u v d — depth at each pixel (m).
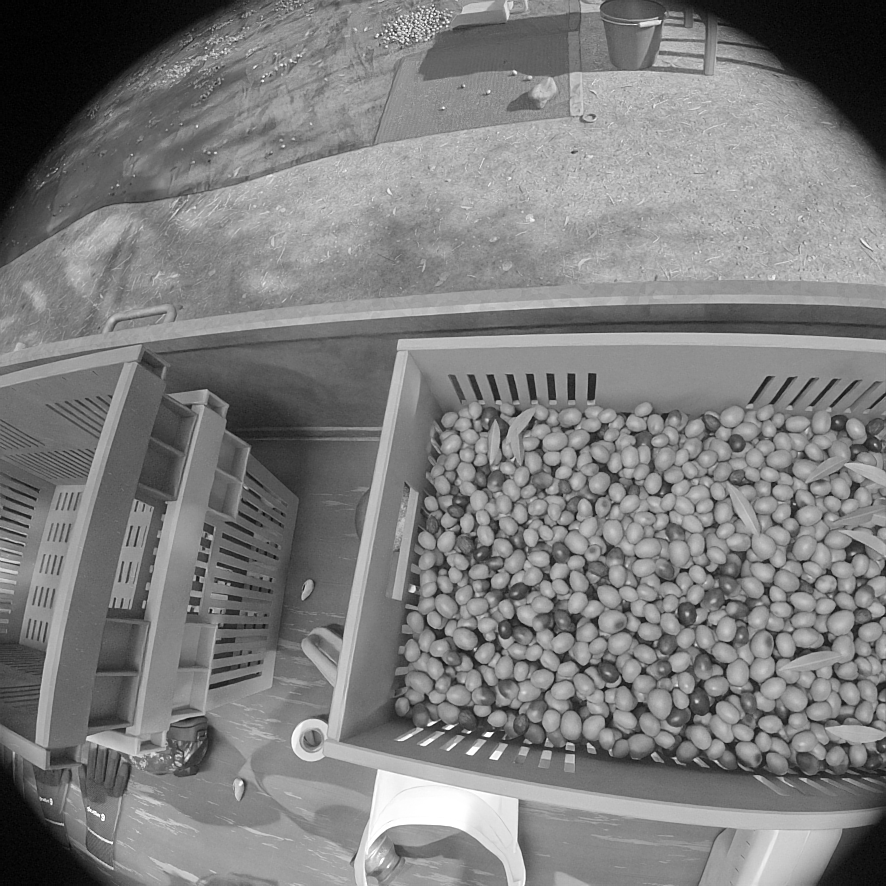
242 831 0.610
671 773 0.348
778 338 0.351
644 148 1.635
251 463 0.620
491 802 0.537
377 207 1.847
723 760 0.350
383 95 2.135
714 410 0.461
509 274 1.578
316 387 0.620
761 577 0.384
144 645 0.417
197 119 2.573
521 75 1.944
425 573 0.456
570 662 0.398
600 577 0.428
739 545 0.395
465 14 2.114
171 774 0.660
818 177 1.428
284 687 0.665
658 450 0.447
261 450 0.808
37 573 0.721
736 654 0.369
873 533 0.377
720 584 0.388
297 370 0.581
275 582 0.684
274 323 0.485
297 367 0.573
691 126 1.625
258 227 2.000
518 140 1.795
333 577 0.701
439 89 2.041
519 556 0.441
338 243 1.828
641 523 0.418
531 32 2.058
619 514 0.434
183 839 0.623
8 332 2.359
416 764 0.316
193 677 0.497
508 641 0.426
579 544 0.426
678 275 1.428
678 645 0.389
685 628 0.388
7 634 0.668
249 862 0.593
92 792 0.663
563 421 0.469
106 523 0.381
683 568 0.421
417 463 0.471
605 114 1.740
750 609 0.386
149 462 0.450
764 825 0.255
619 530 0.418
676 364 0.397
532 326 0.449
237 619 0.587
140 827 0.643
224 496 0.561
